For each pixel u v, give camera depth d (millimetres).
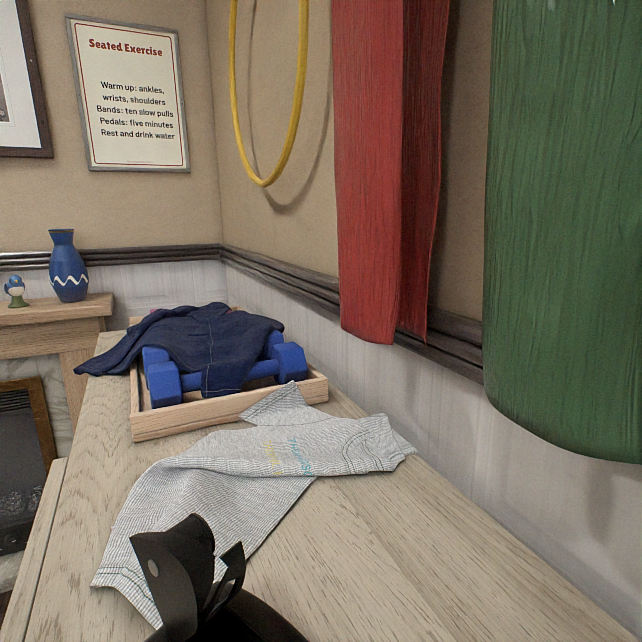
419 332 486
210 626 254
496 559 364
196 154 1488
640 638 319
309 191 790
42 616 318
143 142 1404
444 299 477
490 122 283
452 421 490
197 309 1033
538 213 247
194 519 235
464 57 408
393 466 492
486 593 332
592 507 342
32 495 1397
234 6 944
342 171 466
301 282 827
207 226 1560
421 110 431
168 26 1365
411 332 504
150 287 1525
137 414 551
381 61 379
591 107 213
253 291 1265
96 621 314
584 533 351
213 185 1535
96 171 1374
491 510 449
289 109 831
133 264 1484
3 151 1246
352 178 446
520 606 321
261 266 1075
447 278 468
